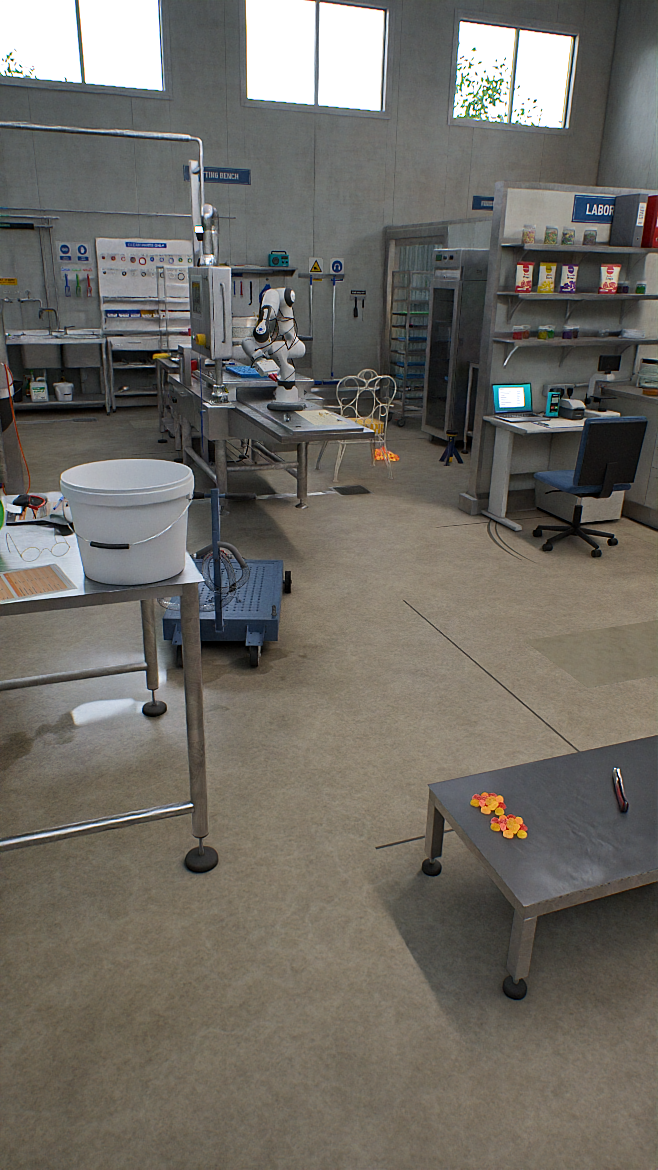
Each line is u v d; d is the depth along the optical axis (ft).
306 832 8.306
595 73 35.529
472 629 13.136
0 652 12.029
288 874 7.723
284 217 33.141
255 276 33.550
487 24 33.380
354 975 6.629
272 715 10.477
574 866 6.489
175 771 9.269
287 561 16.036
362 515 19.171
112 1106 5.555
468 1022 6.233
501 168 35.597
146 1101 5.593
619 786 7.389
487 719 10.486
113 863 7.819
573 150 36.464
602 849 6.688
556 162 36.388
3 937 6.933
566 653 12.364
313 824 8.429
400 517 19.075
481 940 7.004
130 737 9.921
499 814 7.072
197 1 29.358
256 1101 5.609
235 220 32.522
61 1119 5.464
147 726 10.167
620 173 35.895
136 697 10.847
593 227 17.233
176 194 31.423
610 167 36.444
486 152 35.103
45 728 10.077
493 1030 6.172
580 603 14.270
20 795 8.794
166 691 11.017
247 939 6.964
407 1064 5.893
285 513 19.204
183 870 7.747
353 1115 5.529
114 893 7.445
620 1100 5.666
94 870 7.724
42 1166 5.177
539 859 6.558
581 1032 6.170
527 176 36.149
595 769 7.772
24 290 30.785
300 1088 5.704
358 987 6.519
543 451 19.005
